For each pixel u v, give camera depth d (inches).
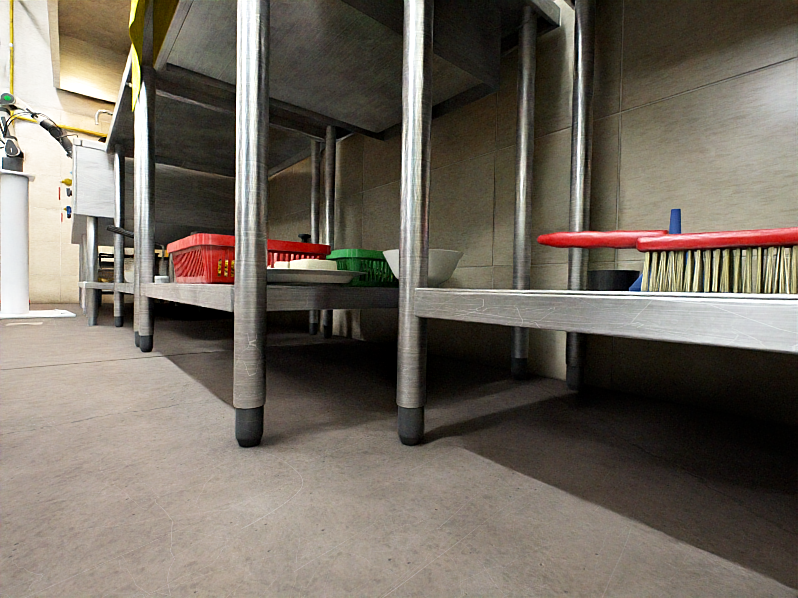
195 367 37.05
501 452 18.95
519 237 33.84
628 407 26.75
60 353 42.95
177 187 77.69
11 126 87.27
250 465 17.09
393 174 52.45
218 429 21.27
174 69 32.06
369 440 20.13
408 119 19.08
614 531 12.86
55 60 121.93
